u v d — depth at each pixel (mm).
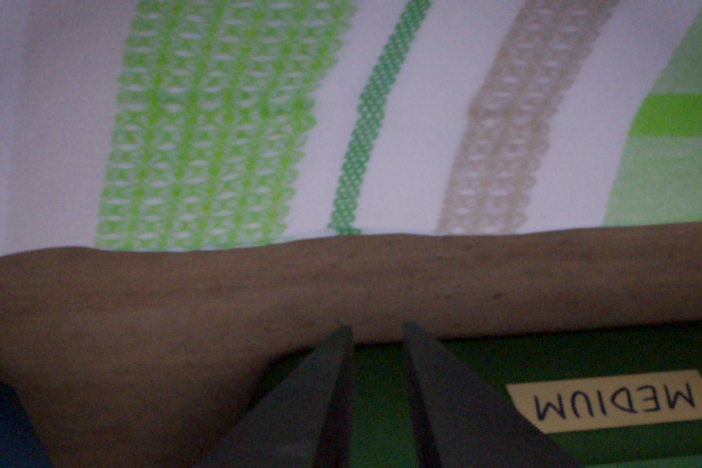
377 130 335
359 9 301
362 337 439
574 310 455
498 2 313
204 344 422
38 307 388
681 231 432
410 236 401
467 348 445
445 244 409
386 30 310
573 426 433
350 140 335
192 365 430
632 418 440
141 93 305
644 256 439
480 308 441
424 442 199
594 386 445
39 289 382
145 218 327
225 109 313
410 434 419
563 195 361
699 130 362
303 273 404
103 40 293
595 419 437
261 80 311
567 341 456
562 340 456
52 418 436
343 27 304
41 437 443
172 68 302
